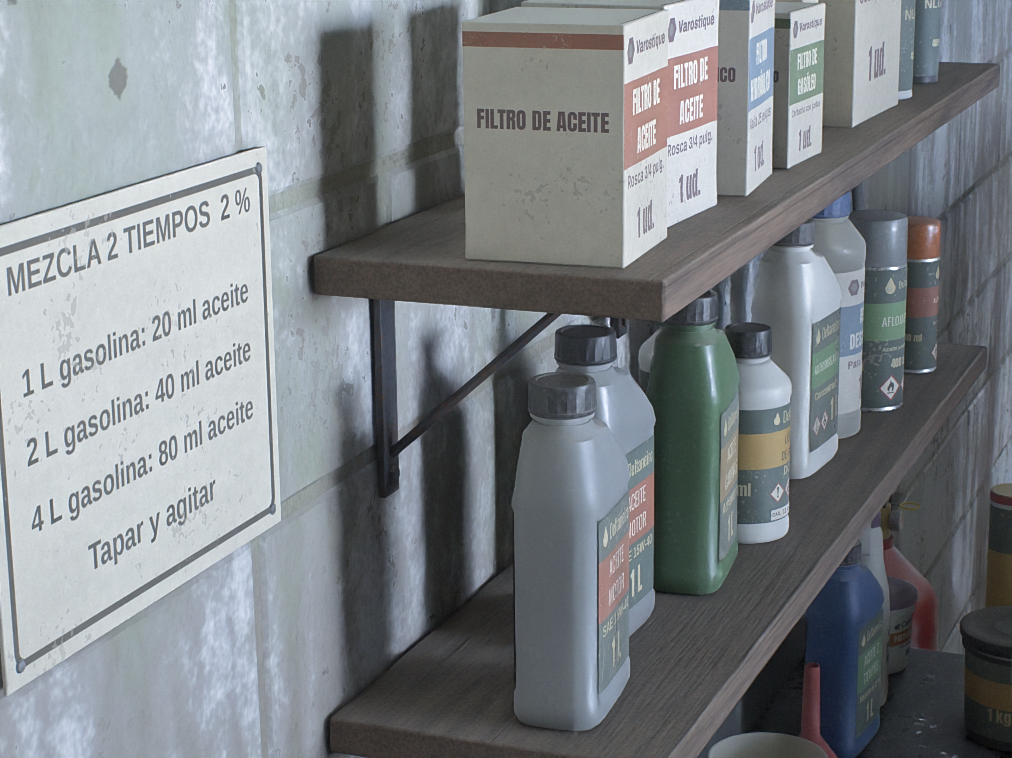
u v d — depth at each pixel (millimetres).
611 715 1469
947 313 3564
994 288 3994
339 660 1488
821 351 1963
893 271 2160
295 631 1421
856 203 2798
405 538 1576
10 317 1080
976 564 4074
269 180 1335
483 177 1355
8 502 1092
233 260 1288
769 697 2423
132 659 1230
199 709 1308
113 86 1161
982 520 4100
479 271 1348
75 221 1127
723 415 1659
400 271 1368
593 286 1322
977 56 3626
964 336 3733
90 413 1156
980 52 3650
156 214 1202
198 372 1260
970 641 2294
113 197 1159
